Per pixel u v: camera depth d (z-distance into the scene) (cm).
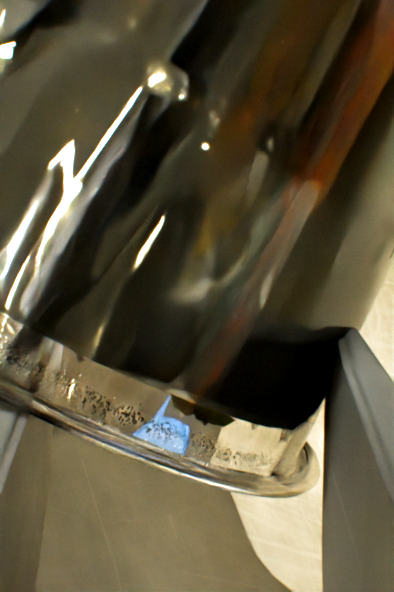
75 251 16.5
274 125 17.0
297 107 17.0
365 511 16.6
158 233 16.7
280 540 38.1
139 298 16.8
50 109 16.4
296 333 18.2
